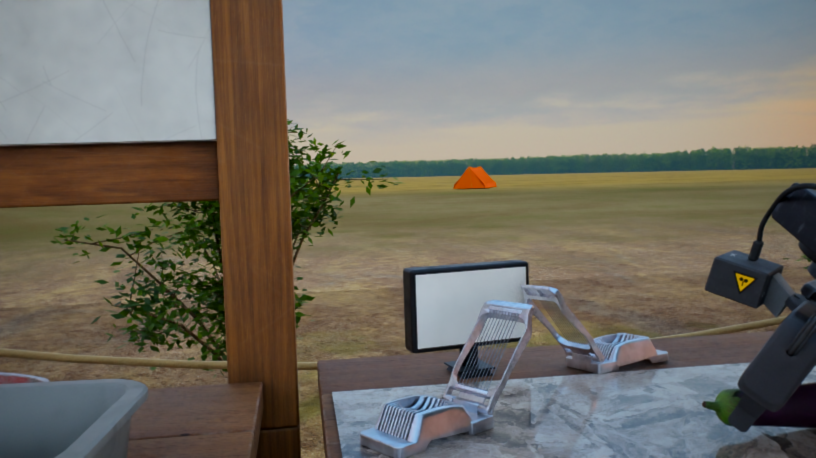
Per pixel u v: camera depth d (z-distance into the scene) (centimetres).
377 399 82.9
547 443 67.9
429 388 86.5
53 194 91.1
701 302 574.6
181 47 90.6
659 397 80.4
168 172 92.8
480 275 92.4
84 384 66.0
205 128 91.6
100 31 89.2
